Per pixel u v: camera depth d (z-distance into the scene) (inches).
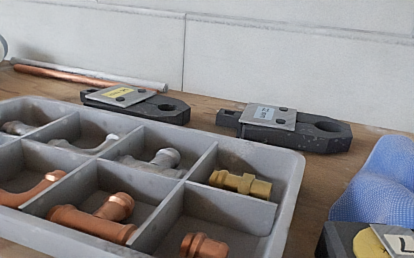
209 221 10.13
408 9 15.69
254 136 14.60
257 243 9.45
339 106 18.68
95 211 9.27
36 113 15.02
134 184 10.54
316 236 10.04
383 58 16.91
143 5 20.09
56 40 23.40
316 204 11.48
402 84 17.12
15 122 13.61
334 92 18.45
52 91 19.86
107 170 10.69
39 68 22.09
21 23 23.81
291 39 18.03
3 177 11.24
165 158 11.89
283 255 9.26
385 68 17.07
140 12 20.35
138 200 10.79
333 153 15.01
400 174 12.28
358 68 17.51
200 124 16.93
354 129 17.67
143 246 8.12
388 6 15.91
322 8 16.90
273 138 14.63
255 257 8.95
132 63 22.09
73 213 8.96
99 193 11.06
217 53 19.78
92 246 7.18
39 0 22.46
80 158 10.88
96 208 10.36
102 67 23.04
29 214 8.55
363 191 10.64
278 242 7.63
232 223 9.85
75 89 20.44
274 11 17.73
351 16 16.61
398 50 16.53
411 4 15.57
